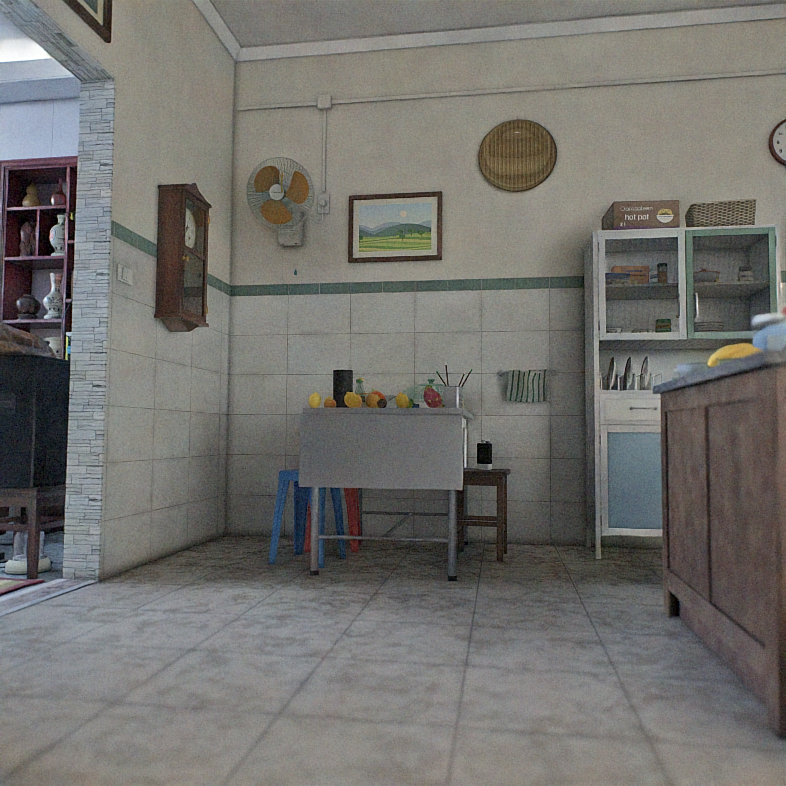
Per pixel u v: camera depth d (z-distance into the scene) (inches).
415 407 129.94
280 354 168.61
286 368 168.16
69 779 49.29
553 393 158.01
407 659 76.11
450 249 163.82
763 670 59.87
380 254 165.77
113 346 119.62
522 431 158.57
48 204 192.35
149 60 132.30
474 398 160.71
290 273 169.59
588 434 151.15
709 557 75.95
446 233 164.20
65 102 181.44
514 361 159.81
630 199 158.09
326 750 54.09
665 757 53.34
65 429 124.90
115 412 120.20
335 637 84.13
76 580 114.60
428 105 166.78
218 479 163.93
